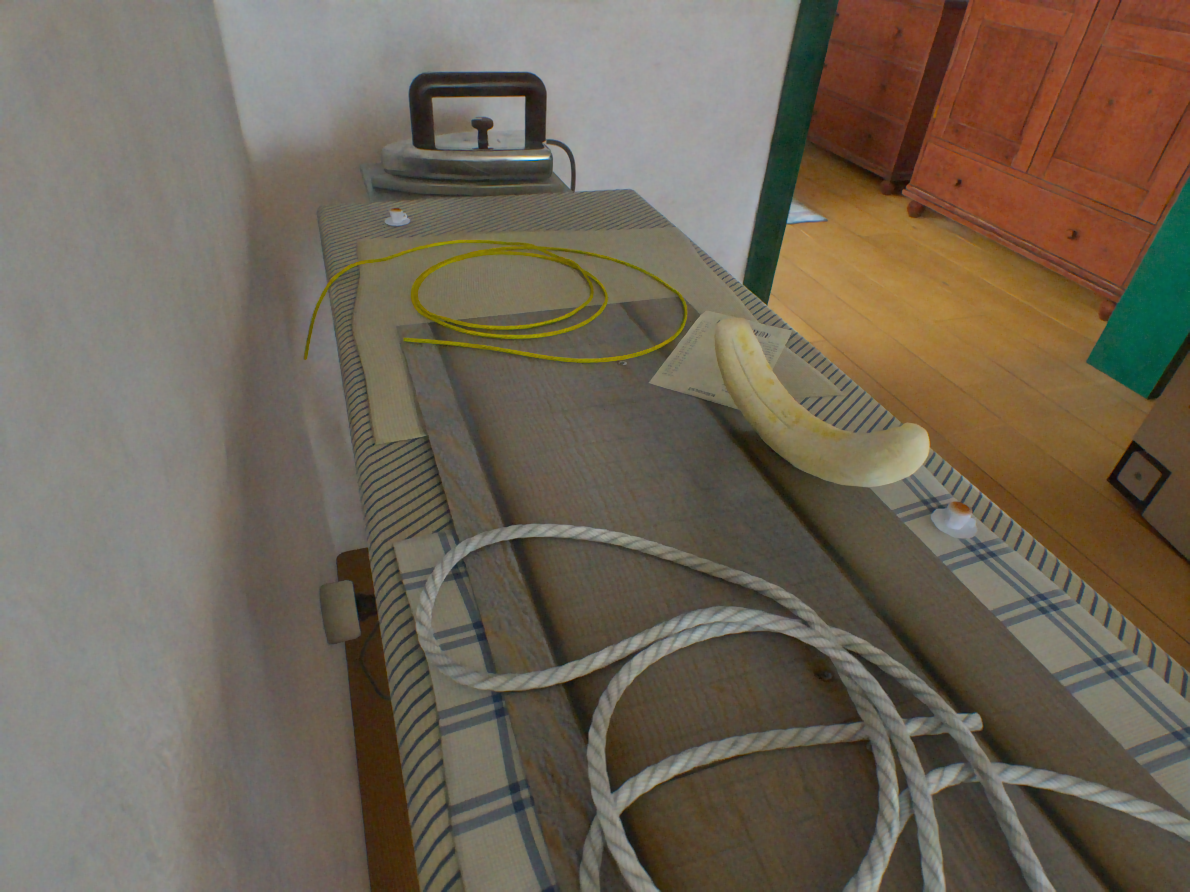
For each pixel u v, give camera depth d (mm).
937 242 3179
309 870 531
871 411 499
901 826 263
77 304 250
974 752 279
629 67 1119
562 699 302
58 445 215
